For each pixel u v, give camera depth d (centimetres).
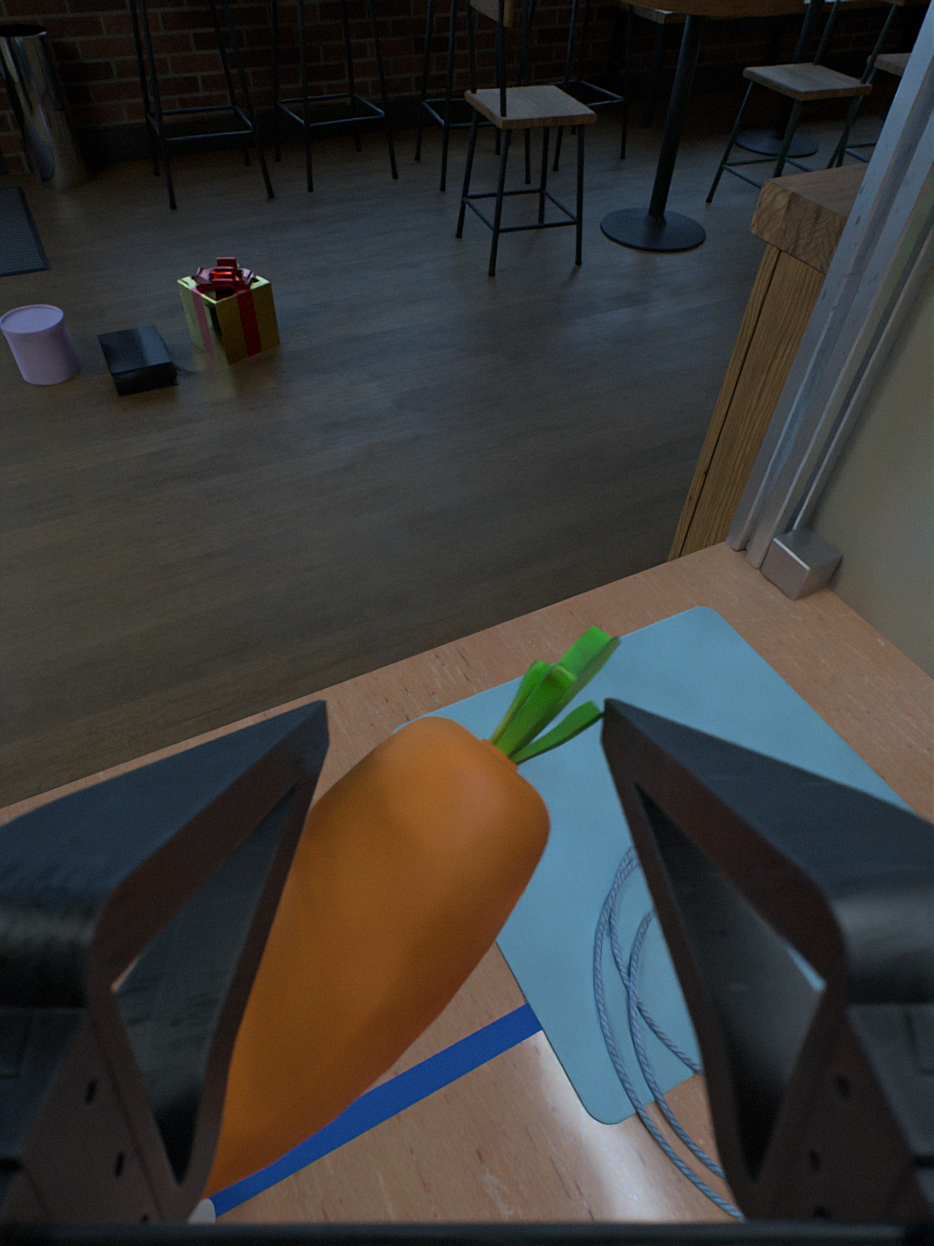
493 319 241.1
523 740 14.3
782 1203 8.2
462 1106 37.0
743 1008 9.9
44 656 145.6
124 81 304.4
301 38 274.8
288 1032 11.9
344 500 179.5
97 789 9.5
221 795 9.6
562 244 281.4
